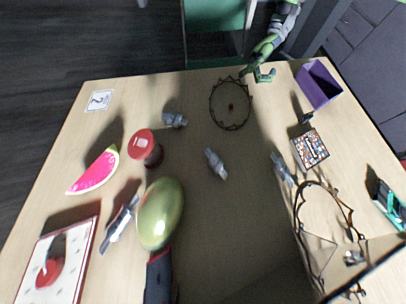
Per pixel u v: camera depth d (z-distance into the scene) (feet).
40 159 2.709
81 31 4.608
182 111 1.300
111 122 1.161
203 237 0.879
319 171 1.190
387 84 3.665
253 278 0.818
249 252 0.873
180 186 0.871
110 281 0.741
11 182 2.482
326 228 0.991
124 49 4.462
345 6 2.836
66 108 3.271
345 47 4.682
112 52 4.331
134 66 4.171
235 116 1.349
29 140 2.844
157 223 0.719
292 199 1.054
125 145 1.087
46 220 0.823
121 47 4.488
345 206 1.022
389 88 3.629
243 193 1.031
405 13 3.299
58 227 0.815
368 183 1.195
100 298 0.709
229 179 1.065
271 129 1.331
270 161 1.176
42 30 4.398
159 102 1.315
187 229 0.888
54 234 0.769
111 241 0.783
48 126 3.024
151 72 4.143
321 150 1.239
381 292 0.862
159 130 1.181
